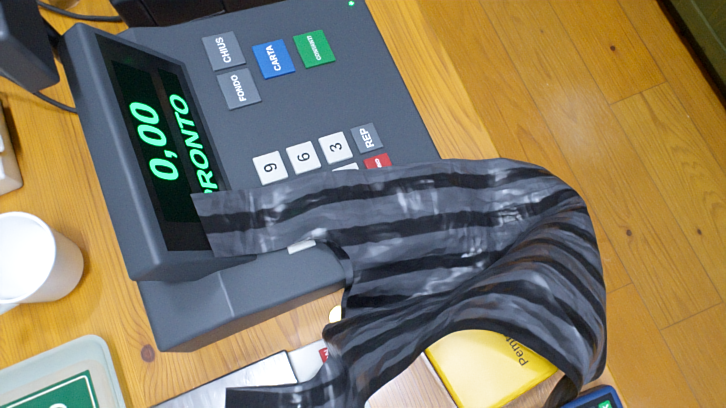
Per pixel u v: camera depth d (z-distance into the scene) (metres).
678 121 1.585
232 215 0.476
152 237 0.398
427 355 0.378
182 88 0.517
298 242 0.501
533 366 0.368
